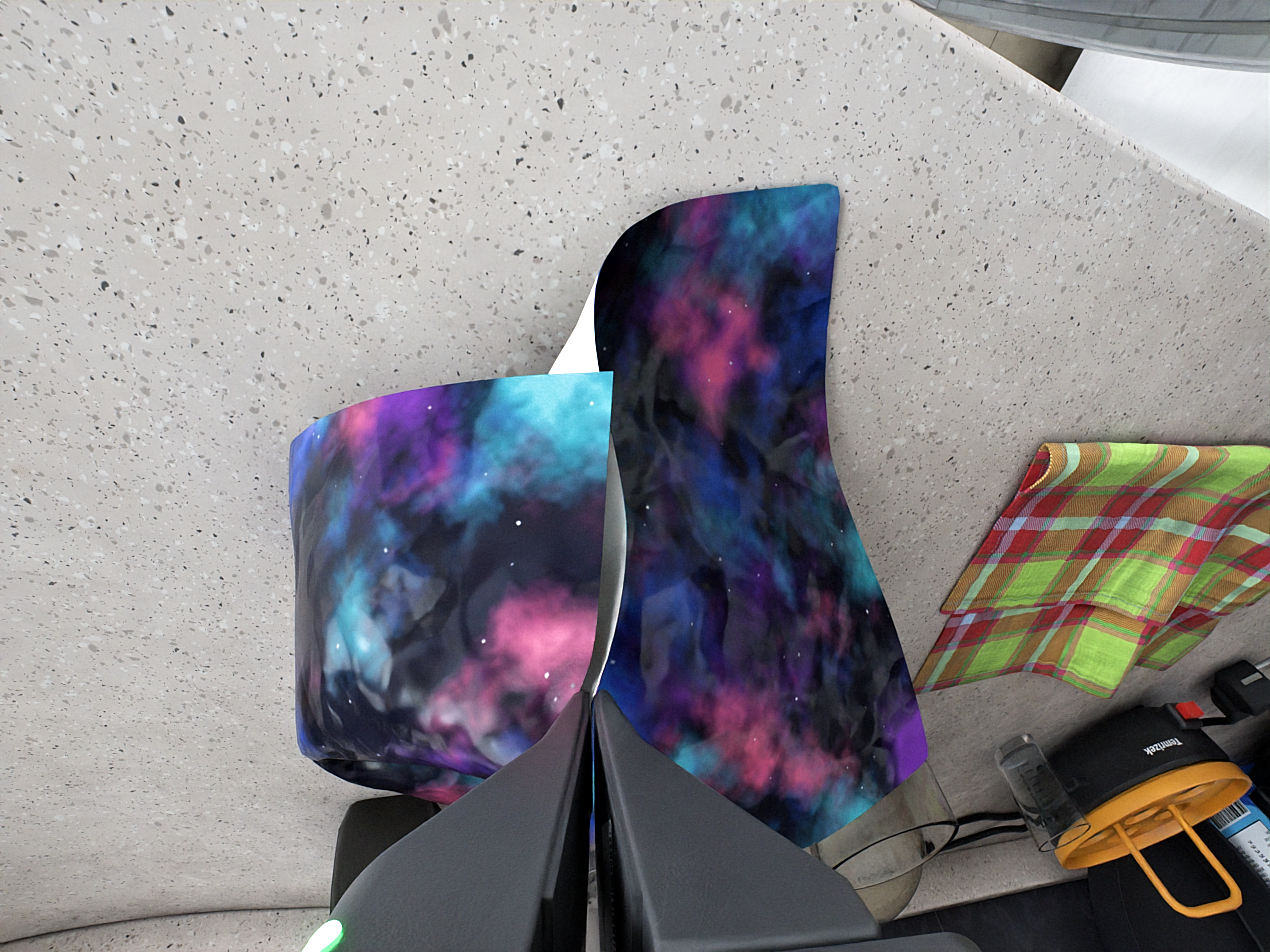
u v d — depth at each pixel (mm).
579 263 189
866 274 209
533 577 130
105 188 148
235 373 186
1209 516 333
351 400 200
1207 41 507
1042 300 229
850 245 201
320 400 197
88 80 136
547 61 155
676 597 186
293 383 192
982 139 187
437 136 160
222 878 382
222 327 176
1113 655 379
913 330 226
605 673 172
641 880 58
